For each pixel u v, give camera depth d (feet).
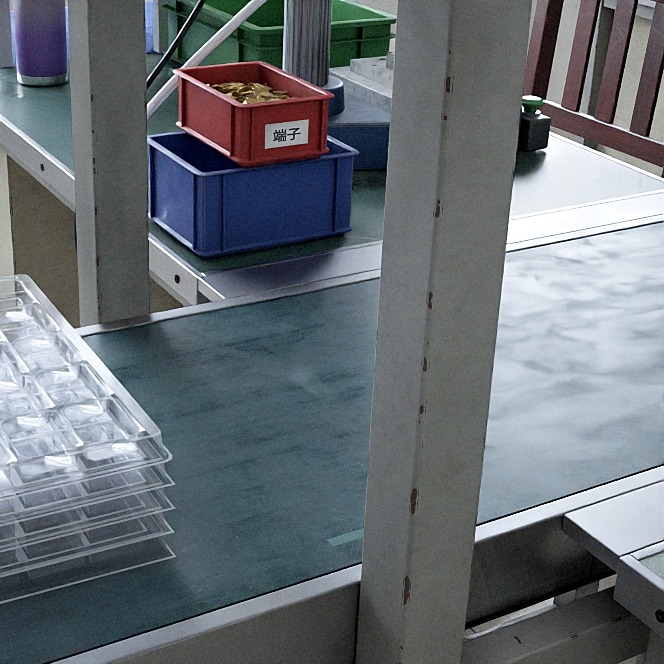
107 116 3.227
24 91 5.526
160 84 5.722
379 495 2.324
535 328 3.543
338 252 3.980
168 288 4.126
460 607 2.404
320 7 4.589
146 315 3.502
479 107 1.967
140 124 3.283
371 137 4.676
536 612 5.499
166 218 4.034
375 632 2.434
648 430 3.047
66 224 6.056
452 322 2.111
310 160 3.908
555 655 2.666
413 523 2.250
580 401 3.165
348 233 4.142
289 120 3.803
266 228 3.938
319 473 2.809
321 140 3.877
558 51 13.149
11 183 5.835
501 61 1.955
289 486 2.756
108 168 3.284
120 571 2.453
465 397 2.195
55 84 5.614
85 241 3.416
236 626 2.333
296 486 2.757
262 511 2.664
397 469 2.253
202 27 5.792
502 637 2.663
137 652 2.240
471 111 1.962
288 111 3.789
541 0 7.671
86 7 3.103
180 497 2.699
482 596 2.666
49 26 5.497
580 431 3.029
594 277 3.896
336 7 6.011
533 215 4.366
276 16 6.383
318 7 4.583
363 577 2.434
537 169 4.839
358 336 3.448
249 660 2.384
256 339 3.404
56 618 2.319
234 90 4.043
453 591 2.375
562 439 2.991
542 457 2.912
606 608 2.766
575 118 7.613
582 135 7.583
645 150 7.206
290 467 2.827
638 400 3.183
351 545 2.568
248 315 3.539
